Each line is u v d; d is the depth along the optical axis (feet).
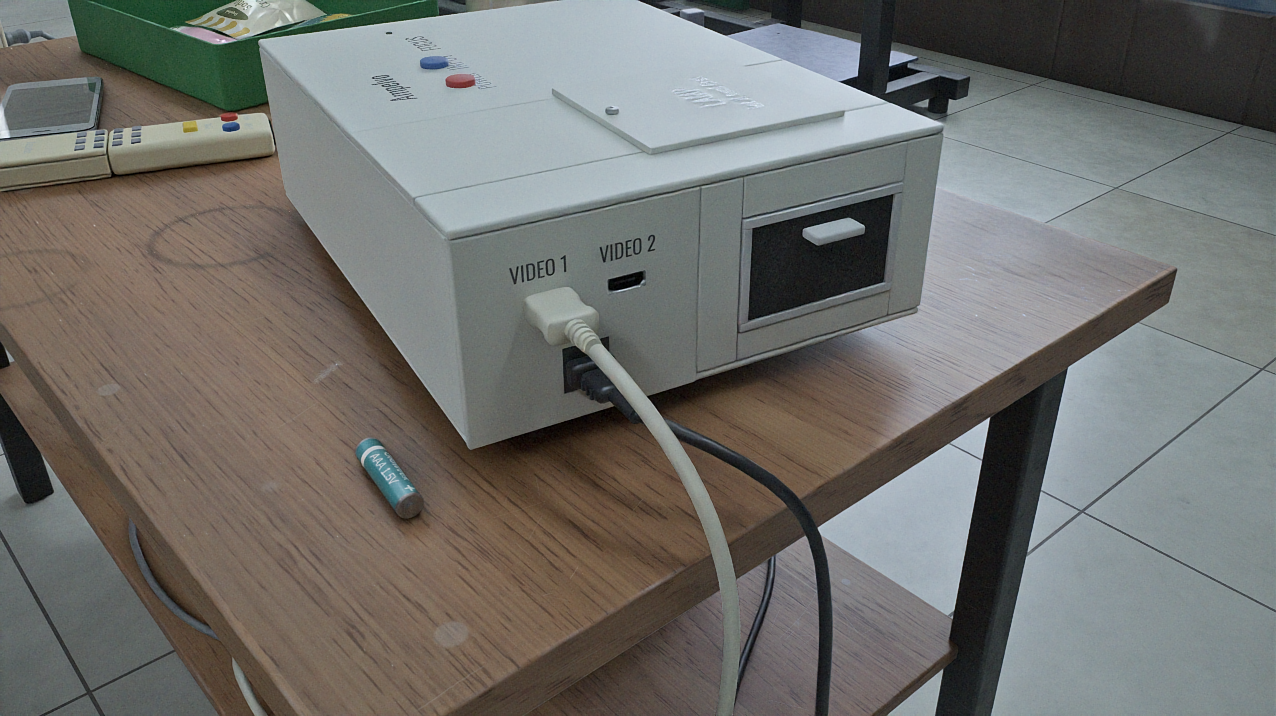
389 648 1.126
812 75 1.710
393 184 1.358
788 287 1.498
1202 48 6.692
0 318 1.753
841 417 1.486
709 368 1.493
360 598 1.190
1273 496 3.540
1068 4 7.243
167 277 1.874
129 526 2.664
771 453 1.416
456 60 1.800
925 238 1.587
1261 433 3.847
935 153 1.520
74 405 1.529
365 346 1.664
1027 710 2.794
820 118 1.518
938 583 3.203
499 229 1.243
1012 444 2.033
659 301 1.398
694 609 2.423
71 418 1.514
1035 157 6.220
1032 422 1.983
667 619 1.245
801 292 1.514
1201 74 6.748
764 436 1.449
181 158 2.306
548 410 1.389
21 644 3.022
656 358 1.438
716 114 1.518
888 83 6.635
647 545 1.262
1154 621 3.062
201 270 1.896
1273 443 3.794
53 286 1.848
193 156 2.312
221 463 1.407
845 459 1.403
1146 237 5.272
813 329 1.557
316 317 1.745
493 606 1.178
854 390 1.545
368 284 1.629
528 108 1.579
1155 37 6.886
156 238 2.014
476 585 1.207
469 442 1.352
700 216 1.371
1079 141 6.443
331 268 1.899
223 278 1.869
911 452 1.483
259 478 1.379
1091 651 2.967
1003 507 2.100
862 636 2.348
